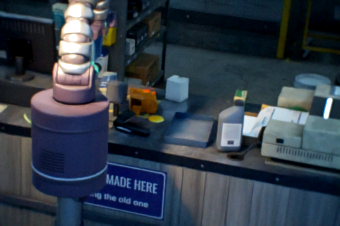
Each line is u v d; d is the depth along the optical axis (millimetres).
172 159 3018
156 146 3066
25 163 3241
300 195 2910
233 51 7652
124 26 5318
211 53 7588
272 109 3267
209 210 3057
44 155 2637
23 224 3372
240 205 3005
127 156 3082
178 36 7767
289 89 3388
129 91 3427
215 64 7260
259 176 2932
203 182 3015
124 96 3246
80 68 2614
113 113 3299
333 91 3272
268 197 2954
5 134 3214
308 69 7299
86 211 3229
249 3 7414
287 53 7757
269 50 7536
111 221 3203
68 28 2629
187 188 3048
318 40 8297
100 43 3273
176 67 7098
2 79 3377
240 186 2973
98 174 2708
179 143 3088
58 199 2815
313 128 2867
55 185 2665
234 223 3045
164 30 6446
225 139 3030
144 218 3166
